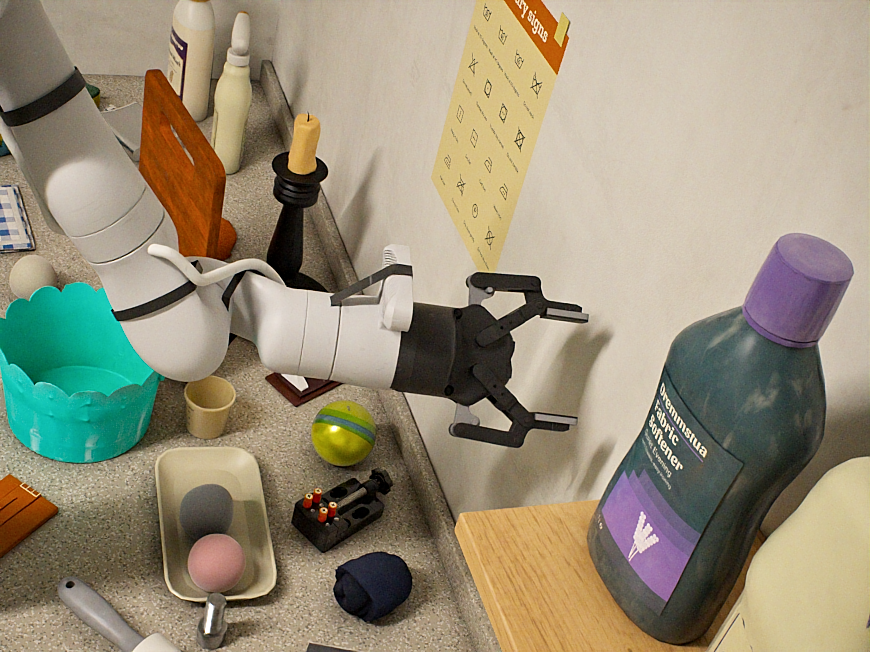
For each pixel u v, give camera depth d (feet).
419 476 4.771
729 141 2.863
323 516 4.441
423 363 3.147
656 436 2.355
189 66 6.283
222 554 4.146
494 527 2.629
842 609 1.908
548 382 3.808
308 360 3.123
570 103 3.594
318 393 5.113
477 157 4.243
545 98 3.736
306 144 4.875
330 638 4.221
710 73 2.923
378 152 5.249
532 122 3.827
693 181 3.010
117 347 4.887
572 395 3.661
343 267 5.615
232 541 4.204
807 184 2.607
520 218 3.948
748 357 2.111
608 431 3.464
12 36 2.678
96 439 4.495
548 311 3.295
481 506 4.352
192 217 4.581
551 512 2.699
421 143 4.759
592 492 3.569
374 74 5.254
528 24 3.824
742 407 2.118
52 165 2.754
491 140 4.126
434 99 4.610
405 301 3.009
